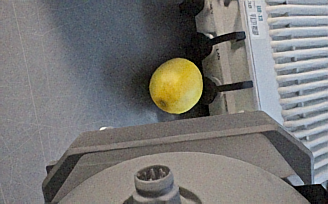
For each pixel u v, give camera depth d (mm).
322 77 444
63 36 344
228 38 360
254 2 381
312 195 83
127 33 385
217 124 146
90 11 362
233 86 361
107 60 369
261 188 68
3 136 306
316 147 420
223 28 398
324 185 572
